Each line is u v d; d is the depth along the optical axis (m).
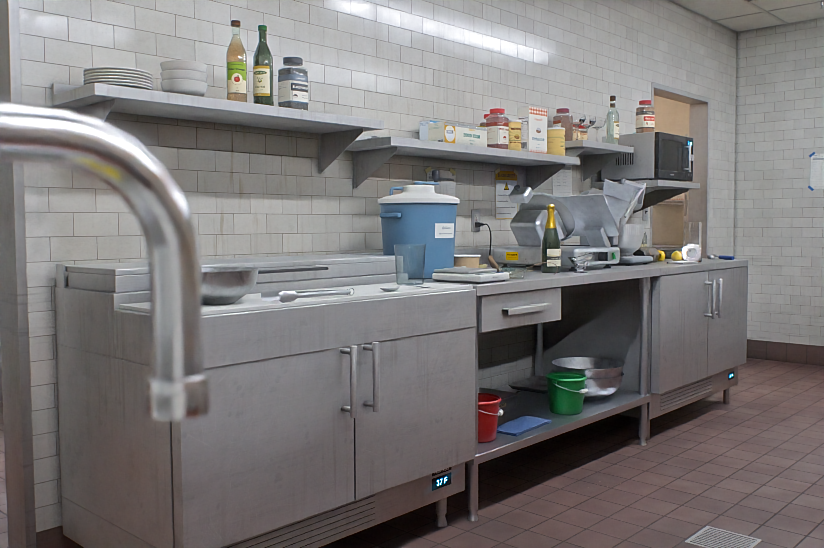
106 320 2.283
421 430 2.715
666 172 4.764
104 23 2.620
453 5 3.919
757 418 4.580
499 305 3.045
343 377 2.440
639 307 4.093
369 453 2.534
